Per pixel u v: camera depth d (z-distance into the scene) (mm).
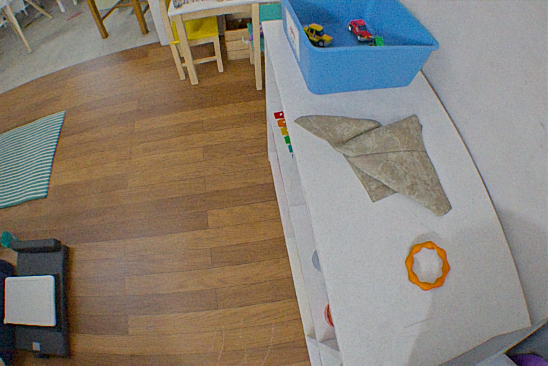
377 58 491
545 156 337
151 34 1829
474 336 343
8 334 738
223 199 1211
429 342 345
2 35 2174
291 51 641
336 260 410
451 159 506
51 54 1797
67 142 1341
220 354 901
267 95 940
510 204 431
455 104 557
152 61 1664
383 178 460
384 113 554
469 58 477
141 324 931
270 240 1130
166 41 1727
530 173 375
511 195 427
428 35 501
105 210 1158
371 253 416
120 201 1184
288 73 601
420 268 403
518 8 315
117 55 1715
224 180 1255
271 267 1076
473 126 512
